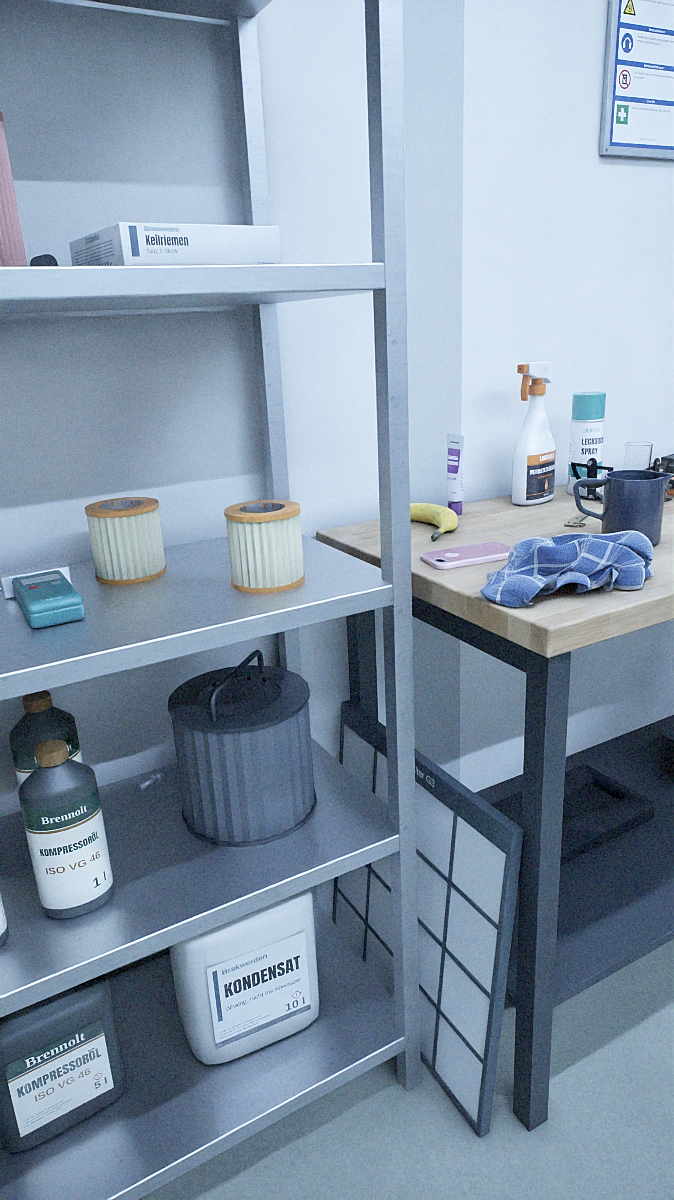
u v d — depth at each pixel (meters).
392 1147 1.263
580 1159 1.232
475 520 1.440
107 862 1.068
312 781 1.247
